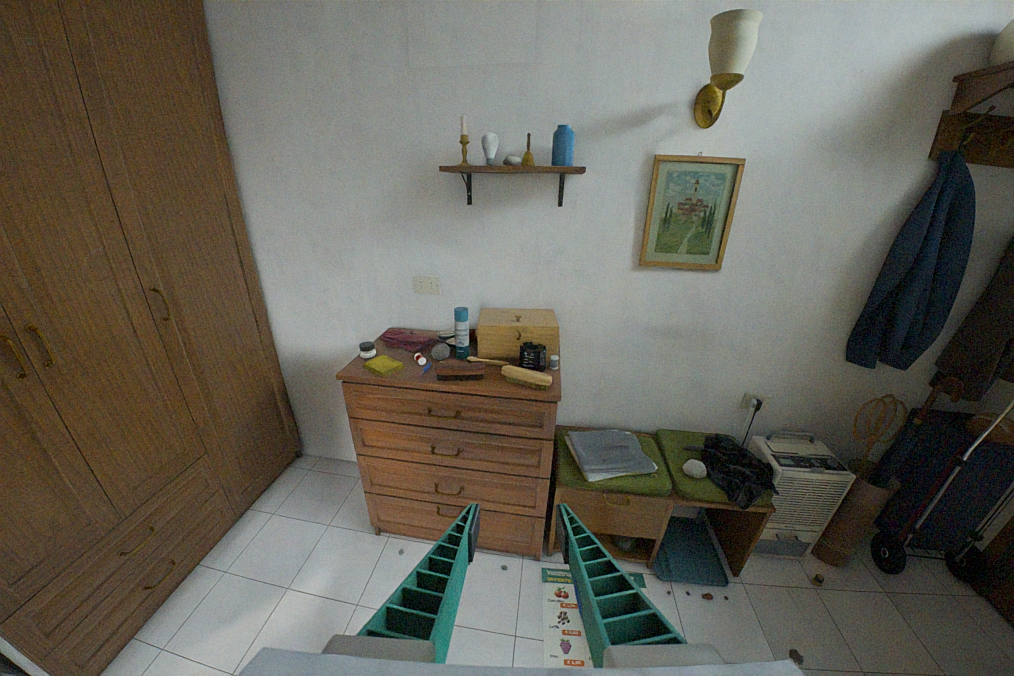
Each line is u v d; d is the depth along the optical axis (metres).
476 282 1.435
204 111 1.225
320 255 1.495
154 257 1.112
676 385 1.478
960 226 1.000
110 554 1.003
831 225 1.140
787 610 1.223
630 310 1.381
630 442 1.437
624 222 1.255
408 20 1.100
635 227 1.256
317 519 1.611
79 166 0.867
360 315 1.583
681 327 1.375
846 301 1.229
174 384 1.209
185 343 1.249
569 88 1.114
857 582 1.295
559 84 1.114
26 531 0.794
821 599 1.249
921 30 0.877
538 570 1.408
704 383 1.454
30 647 0.787
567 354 1.500
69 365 0.894
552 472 1.608
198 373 1.309
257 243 1.519
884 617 1.162
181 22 1.078
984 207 1.020
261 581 1.330
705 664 0.072
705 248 1.240
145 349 1.101
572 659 1.115
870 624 1.146
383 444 1.287
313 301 1.593
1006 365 1.088
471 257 1.397
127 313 1.041
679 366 1.441
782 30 0.951
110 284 0.985
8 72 0.691
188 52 1.123
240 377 1.509
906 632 1.106
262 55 1.204
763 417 1.472
